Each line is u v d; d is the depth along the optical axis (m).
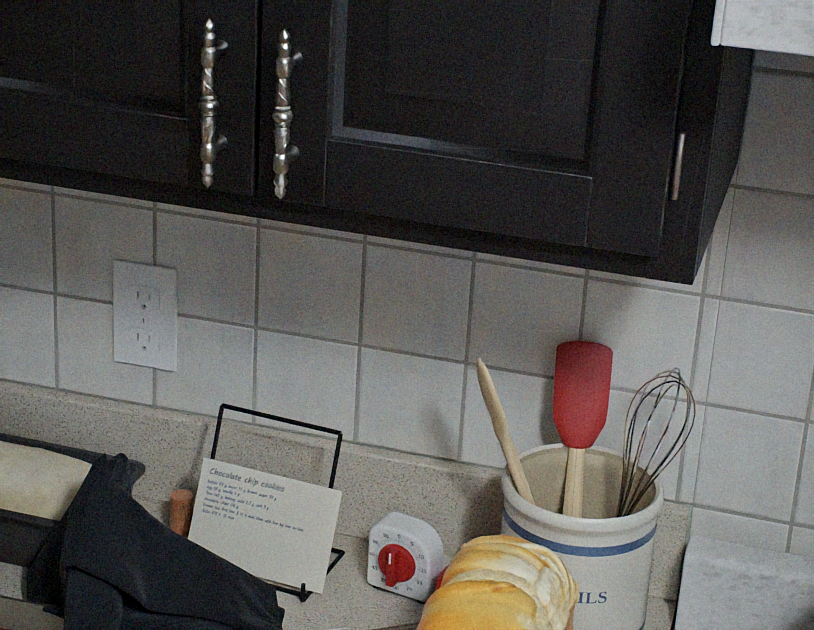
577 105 1.398
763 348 1.770
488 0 1.380
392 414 1.907
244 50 1.446
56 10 1.479
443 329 1.854
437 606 1.566
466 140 1.433
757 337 1.767
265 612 1.796
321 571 1.844
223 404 1.882
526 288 1.813
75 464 1.888
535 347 1.834
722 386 1.796
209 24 1.413
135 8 1.460
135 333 1.947
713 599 1.802
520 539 1.677
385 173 1.453
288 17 1.426
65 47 1.490
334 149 1.457
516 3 1.375
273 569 1.861
